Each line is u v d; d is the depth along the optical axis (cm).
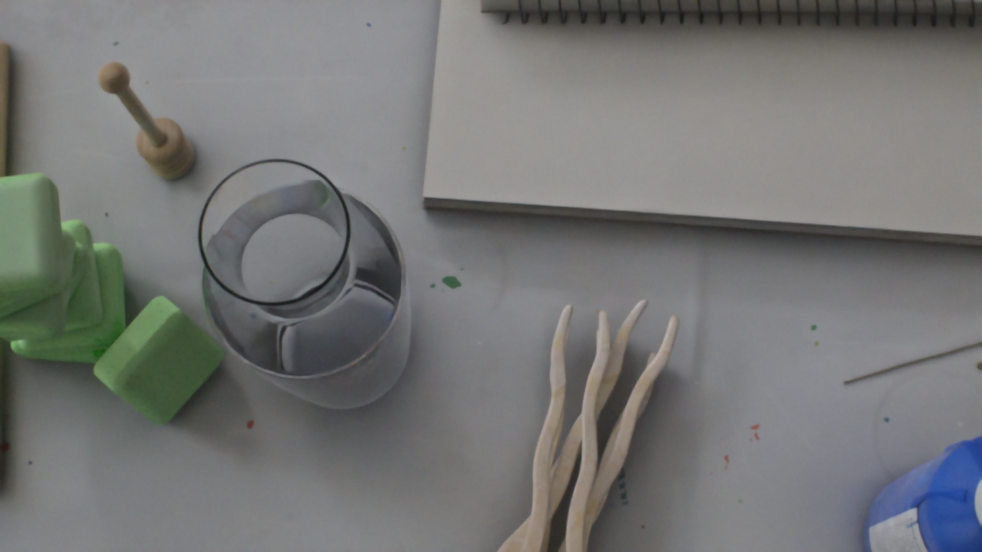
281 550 68.9
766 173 70.1
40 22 74.2
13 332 62.1
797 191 69.9
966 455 56.3
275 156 72.5
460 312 70.8
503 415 69.9
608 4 70.8
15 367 70.9
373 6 73.9
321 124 72.8
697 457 69.2
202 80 73.4
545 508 66.9
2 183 58.9
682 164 70.3
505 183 70.3
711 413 69.7
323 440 69.8
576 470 69.3
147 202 72.3
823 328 70.3
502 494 69.1
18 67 73.8
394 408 70.0
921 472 60.1
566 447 67.8
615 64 71.3
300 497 69.3
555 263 71.2
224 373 70.6
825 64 71.1
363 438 69.8
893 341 70.1
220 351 69.5
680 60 71.3
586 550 67.0
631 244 71.3
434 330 70.7
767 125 70.5
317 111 72.9
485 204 70.6
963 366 69.8
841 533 68.4
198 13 74.1
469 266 71.3
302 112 73.0
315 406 70.1
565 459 67.7
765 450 69.3
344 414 70.0
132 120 73.1
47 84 73.6
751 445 69.3
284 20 73.9
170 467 69.7
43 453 70.0
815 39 71.3
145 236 71.9
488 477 69.3
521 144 70.6
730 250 71.1
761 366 70.0
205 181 72.4
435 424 69.8
